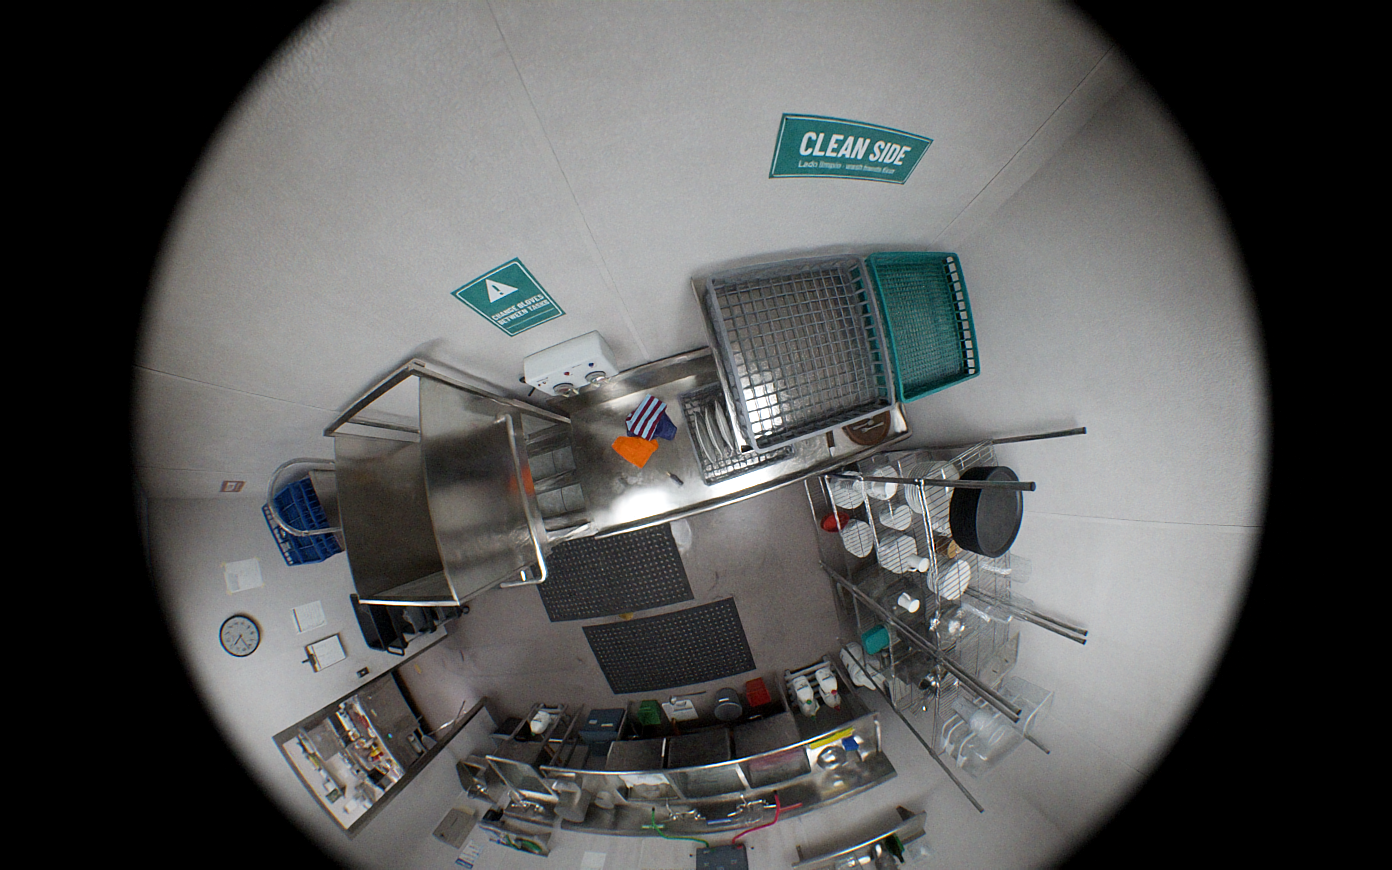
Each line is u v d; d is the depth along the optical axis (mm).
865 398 817
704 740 1321
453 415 605
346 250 197
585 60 149
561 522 1355
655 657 1994
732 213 514
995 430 815
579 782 976
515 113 184
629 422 1425
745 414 688
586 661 1983
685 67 189
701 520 2190
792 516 2187
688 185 415
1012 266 528
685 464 1398
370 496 585
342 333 322
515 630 2014
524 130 214
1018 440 669
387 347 454
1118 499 284
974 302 753
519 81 143
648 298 764
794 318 753
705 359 1281
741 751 1157
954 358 827
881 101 234
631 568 2122
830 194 483
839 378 783
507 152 235
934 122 250
